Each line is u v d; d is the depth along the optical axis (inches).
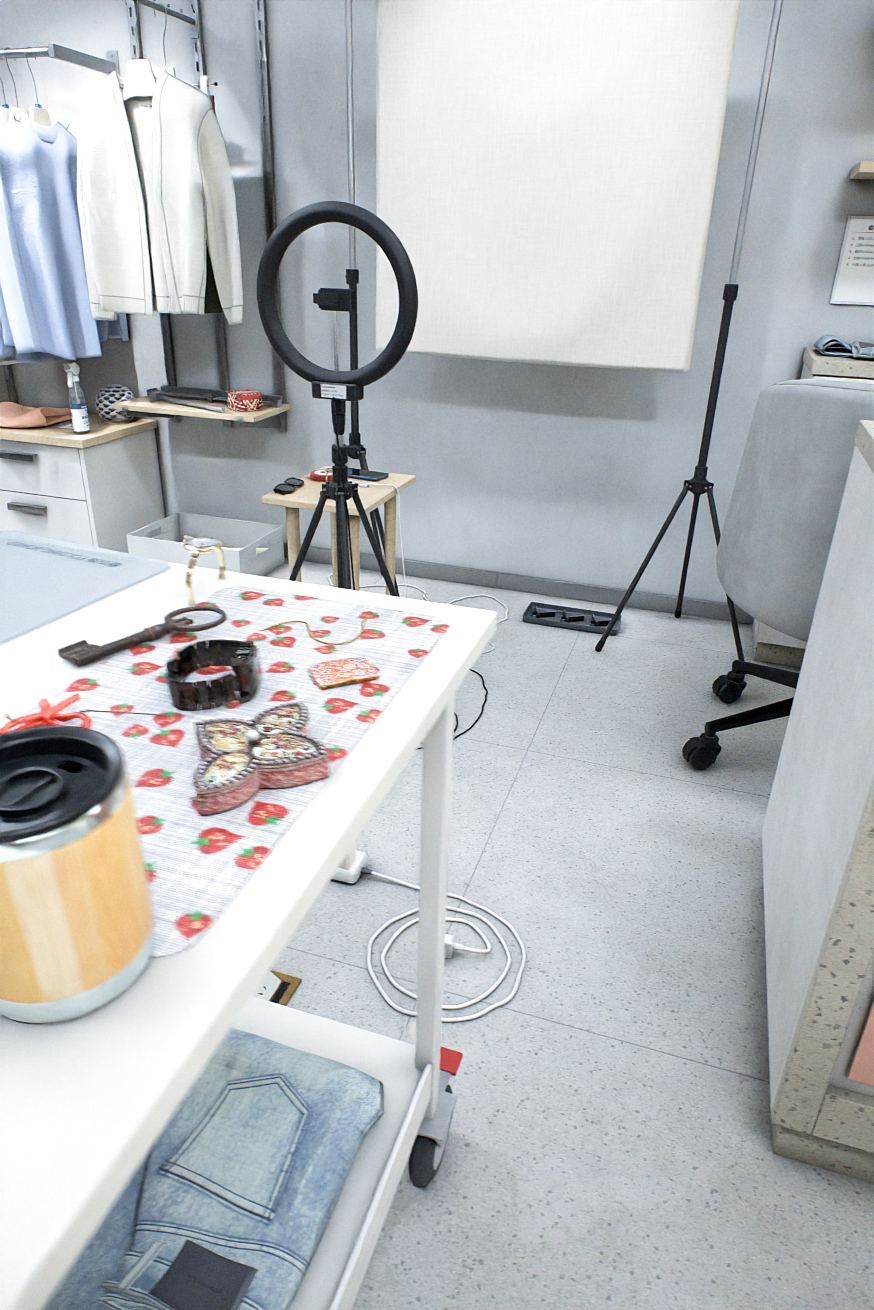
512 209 91.54
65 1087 13.32
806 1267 41.24
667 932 61.45
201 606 29.94
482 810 74.22
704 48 80.52
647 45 81.86
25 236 105.72
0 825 13.16
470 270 95.39
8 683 25.31
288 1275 31.00
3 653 27.13
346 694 25.18
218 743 21.09
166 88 95.81
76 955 13.80
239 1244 31.77
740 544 69.83
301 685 25.62
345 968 57.50
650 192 86.58
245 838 18.94
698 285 89.01
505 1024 53.71
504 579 122.40
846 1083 42.49
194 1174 33.94
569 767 80.85
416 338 100.51
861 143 89.41
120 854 13.93
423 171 92.58
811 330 97.88
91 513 120.13
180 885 17.50
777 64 88.90
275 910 17.00
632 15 81.24
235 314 104.99
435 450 118.06
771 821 62.48
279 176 109.44
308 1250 31.91
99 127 99.60
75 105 113.96
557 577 120.14
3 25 112.57
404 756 23.05
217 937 16.29
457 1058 44.93
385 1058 40.53
